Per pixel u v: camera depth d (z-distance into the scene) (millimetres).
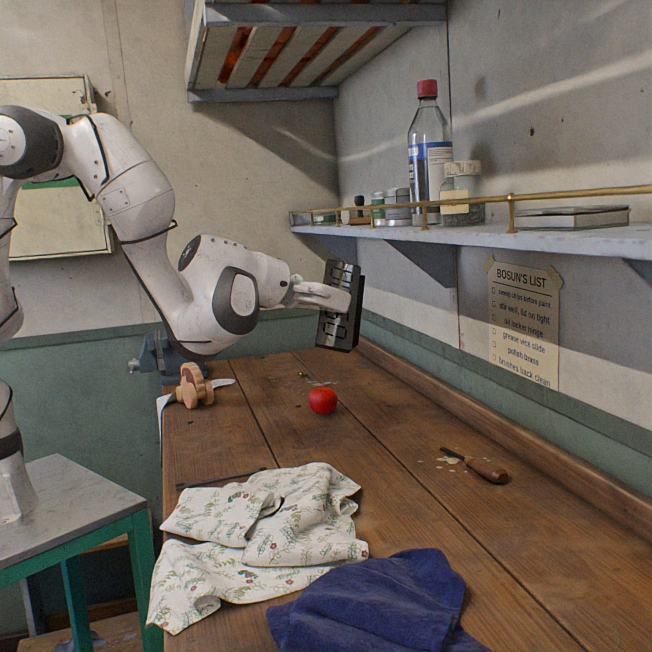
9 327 1104
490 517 874
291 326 2024
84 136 946
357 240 1867
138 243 1007
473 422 1213
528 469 1016
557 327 943
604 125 798
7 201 1007
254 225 1946
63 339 1852
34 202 1645
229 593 724
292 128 1930
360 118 1712
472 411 1211
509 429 1081
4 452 1067
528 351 1028
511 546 798
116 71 1780
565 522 845
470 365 1233
